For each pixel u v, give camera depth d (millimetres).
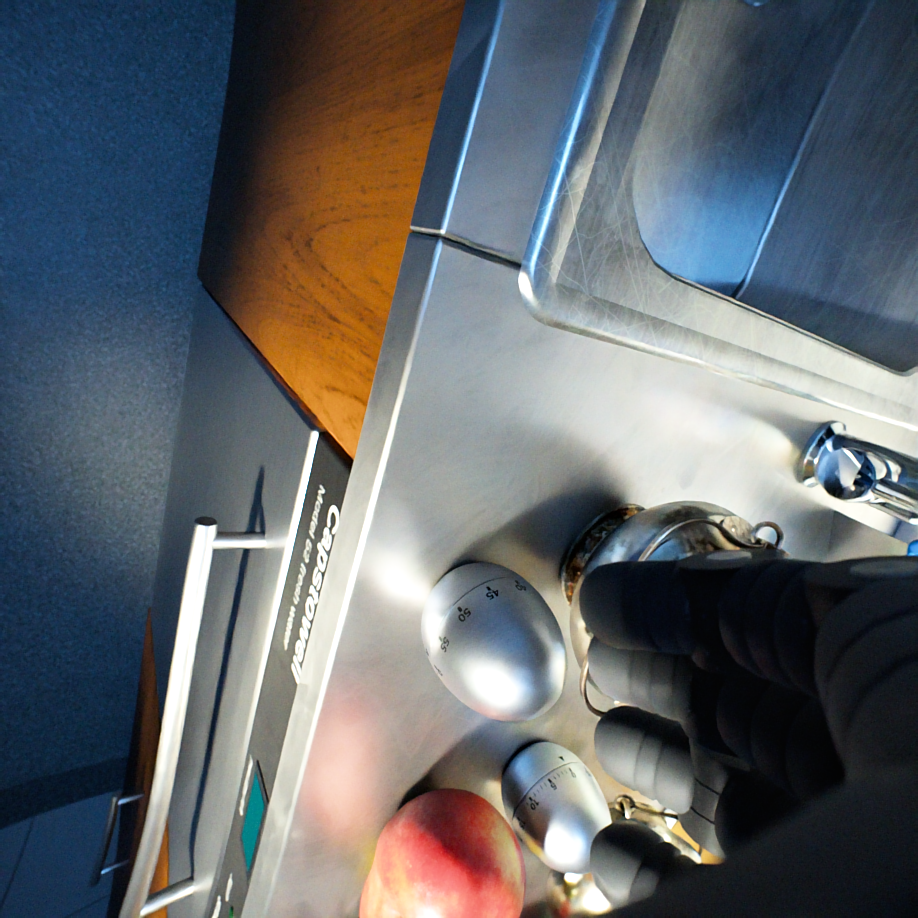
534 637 232
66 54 787
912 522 363
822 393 382
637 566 109
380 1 322
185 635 418
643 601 103
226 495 551
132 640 1150
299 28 473
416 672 293
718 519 276
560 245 232
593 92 212
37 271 849
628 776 139
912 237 474
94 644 1113
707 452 348
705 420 334
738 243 558
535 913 488
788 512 432
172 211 904
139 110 836
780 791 116
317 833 303
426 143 258
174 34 826
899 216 482
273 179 501
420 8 277
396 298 234
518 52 196
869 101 508
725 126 492
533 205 222
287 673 356
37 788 1151
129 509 1049
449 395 237
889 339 477
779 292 557
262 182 538
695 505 282
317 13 431
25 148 798
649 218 489
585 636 273
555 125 214
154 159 866
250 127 616
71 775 1183
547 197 222
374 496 238
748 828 114
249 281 546
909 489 320
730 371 322
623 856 134
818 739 92
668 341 286
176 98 852
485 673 228
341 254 339
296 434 384
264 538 423
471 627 236
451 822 292
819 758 91
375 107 314
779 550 262
